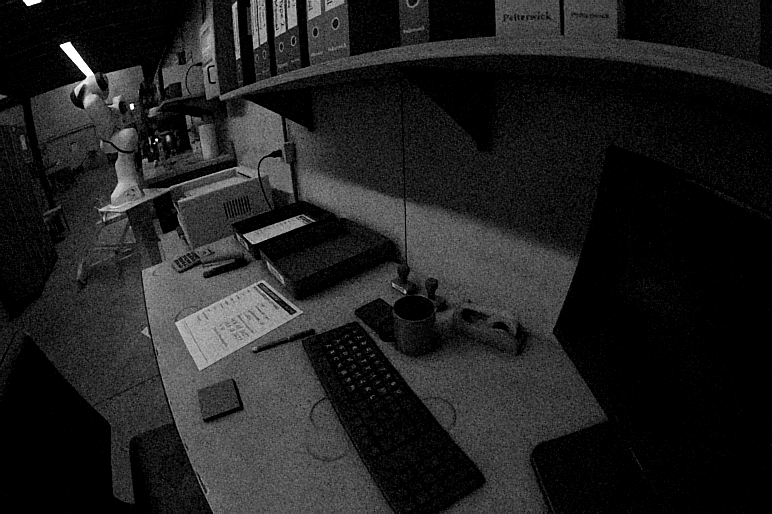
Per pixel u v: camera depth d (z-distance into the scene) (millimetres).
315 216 1241
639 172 292
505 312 593
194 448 400
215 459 388
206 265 874
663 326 257
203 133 1733
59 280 2222
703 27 240
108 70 3447
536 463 365
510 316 585
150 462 562
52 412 351
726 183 302
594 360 371
